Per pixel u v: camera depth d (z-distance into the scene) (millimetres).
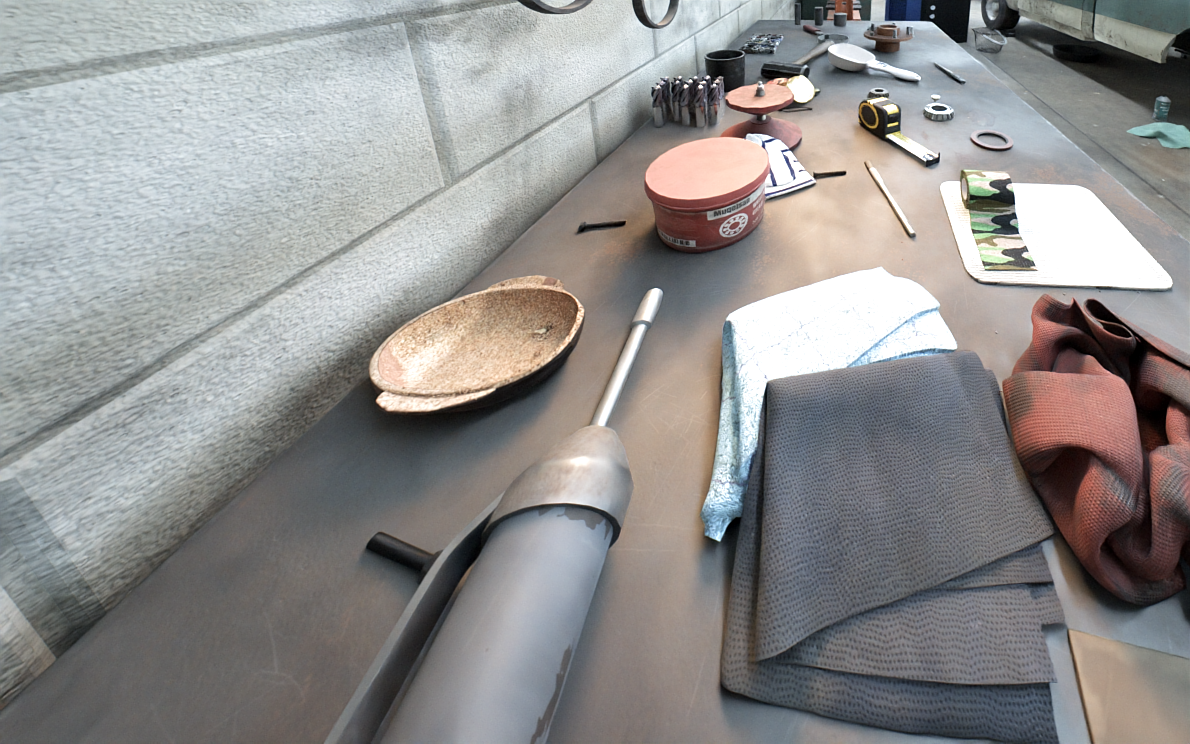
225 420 227
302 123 258
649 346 309
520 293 331
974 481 224
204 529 210
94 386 187
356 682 168
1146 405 263
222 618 183
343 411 263
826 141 633
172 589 191
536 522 184
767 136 589
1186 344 316
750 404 241
